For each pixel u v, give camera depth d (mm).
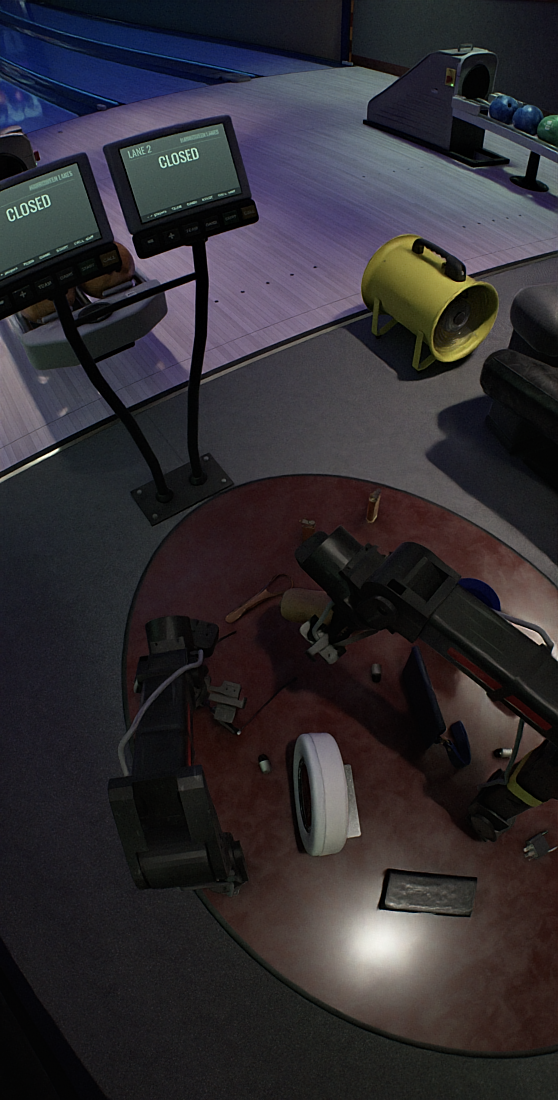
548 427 1550
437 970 717
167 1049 1035
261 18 6631
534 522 1794
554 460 1883
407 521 1154
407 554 549
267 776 899
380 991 705
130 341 1839
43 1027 1052
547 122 2824
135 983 1125
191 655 778
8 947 1157
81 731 1478
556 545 1744
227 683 889
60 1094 951
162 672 668
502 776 715
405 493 1192
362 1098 966
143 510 1853
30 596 1704
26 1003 1081
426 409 2076
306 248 2747
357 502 1183
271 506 1184
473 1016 670
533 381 1534
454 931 749
